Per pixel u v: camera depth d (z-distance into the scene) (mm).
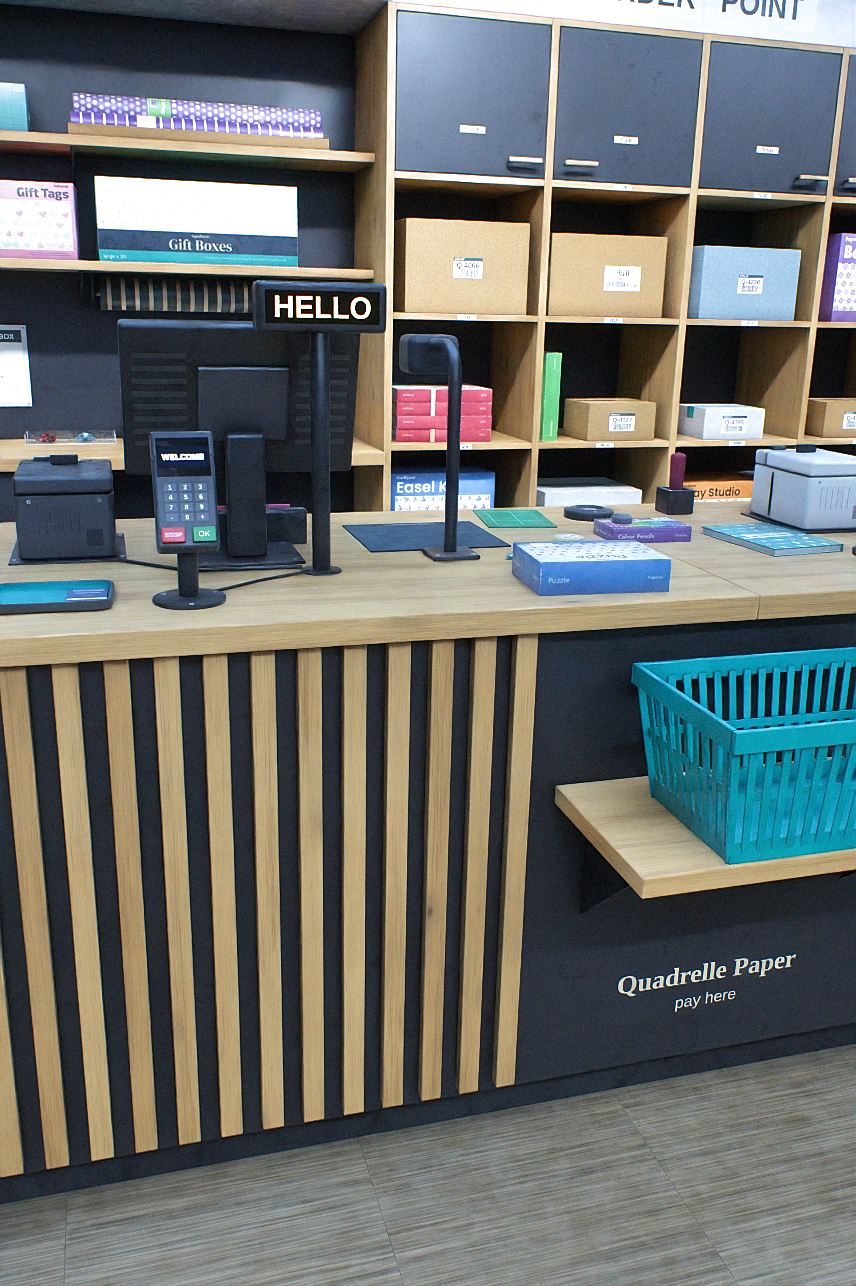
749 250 3434
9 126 2888
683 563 1788
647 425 3504
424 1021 1667
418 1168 1734
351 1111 1677
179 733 1428
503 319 3250
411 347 1811
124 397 1642
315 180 3383
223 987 1553
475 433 3373
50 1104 1530
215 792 1466
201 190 3063
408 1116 1812
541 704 1592
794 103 3310
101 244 3023
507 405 3570
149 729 1438
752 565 1785
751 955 1841
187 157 3134
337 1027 1652
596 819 1528
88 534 1699
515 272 3239
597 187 3216
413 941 1646
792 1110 1879
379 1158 1752
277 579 1624
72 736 1390
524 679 1547
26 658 1328
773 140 3324
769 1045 1995
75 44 3103
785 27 3234
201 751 1467
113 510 1706
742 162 3317
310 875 1541
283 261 3184
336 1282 1528
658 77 3174
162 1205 1652
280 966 1570
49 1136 1544
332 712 1504
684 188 3291
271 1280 1529
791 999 1896
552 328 3729
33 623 1375
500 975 1686
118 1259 1557
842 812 1427
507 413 3574
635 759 1664
